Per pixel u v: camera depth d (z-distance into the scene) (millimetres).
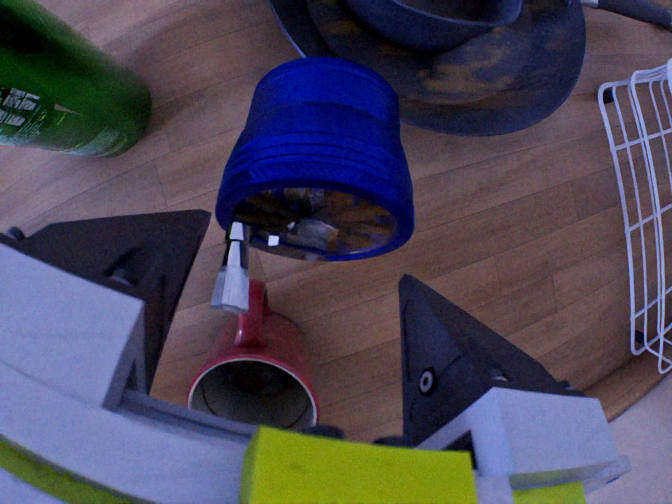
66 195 263
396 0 198
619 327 350
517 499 60
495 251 314
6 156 247
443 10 270
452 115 269
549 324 333
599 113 309
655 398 291
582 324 340
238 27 262
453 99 287
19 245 53
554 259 323
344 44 271
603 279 336
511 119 258
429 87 283
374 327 311
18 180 253
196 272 287
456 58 282
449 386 87
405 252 304
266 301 271
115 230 78
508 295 322
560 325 336
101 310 51
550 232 319
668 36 309
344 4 252
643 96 314
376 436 328
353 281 303
